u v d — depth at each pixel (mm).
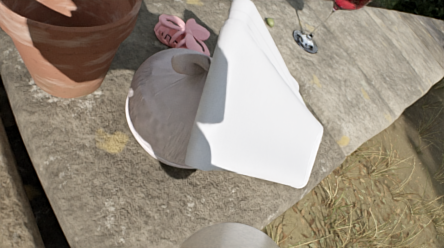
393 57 886
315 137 353
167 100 241
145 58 363
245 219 319
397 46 998
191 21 391
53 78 244
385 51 873
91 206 248
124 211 260
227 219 308
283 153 283
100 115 294
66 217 233
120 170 276
